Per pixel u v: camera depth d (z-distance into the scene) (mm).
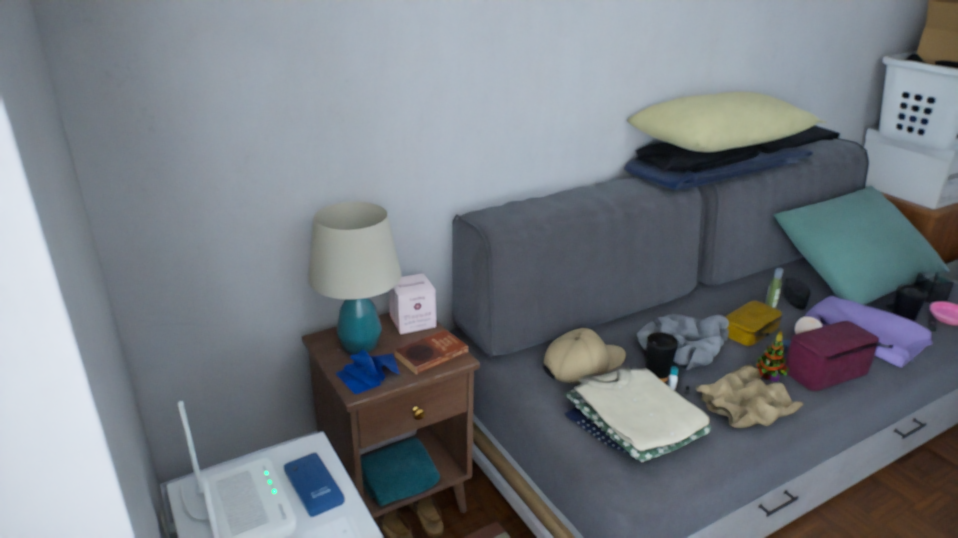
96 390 570
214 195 1751
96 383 589
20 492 507
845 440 1968
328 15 1713
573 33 2108
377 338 1895
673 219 2261
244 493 1176
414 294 1947
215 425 2029
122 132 1584
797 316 2319
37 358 474
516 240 1964
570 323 2156
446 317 2315
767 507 1959
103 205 1627
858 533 2080
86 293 775
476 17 1920
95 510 544
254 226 1839
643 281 2271
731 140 2183
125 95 1556
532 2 1991
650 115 2282
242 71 1663
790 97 2768
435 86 1943
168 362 1873
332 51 1754
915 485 2261
